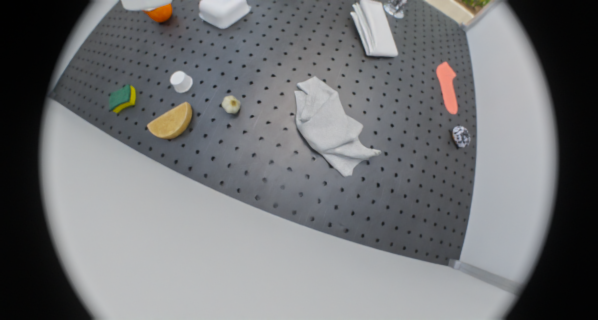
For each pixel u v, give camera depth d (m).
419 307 0.132
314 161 0.421
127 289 0.053
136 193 0.156
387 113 0.460
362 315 0.106
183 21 0.457
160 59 0.425
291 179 0.401
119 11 0.450
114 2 0.450
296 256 0.191
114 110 0.369
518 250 0.247
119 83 0.398
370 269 0.223
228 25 0.460
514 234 0.273
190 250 0.114
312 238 0.301
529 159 0.285
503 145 0.378
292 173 0.404
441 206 0.428
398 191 0.422
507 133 0.370
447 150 0.463
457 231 0.420
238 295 0.090
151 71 0.415
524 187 0.284
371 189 0.416
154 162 0.357
